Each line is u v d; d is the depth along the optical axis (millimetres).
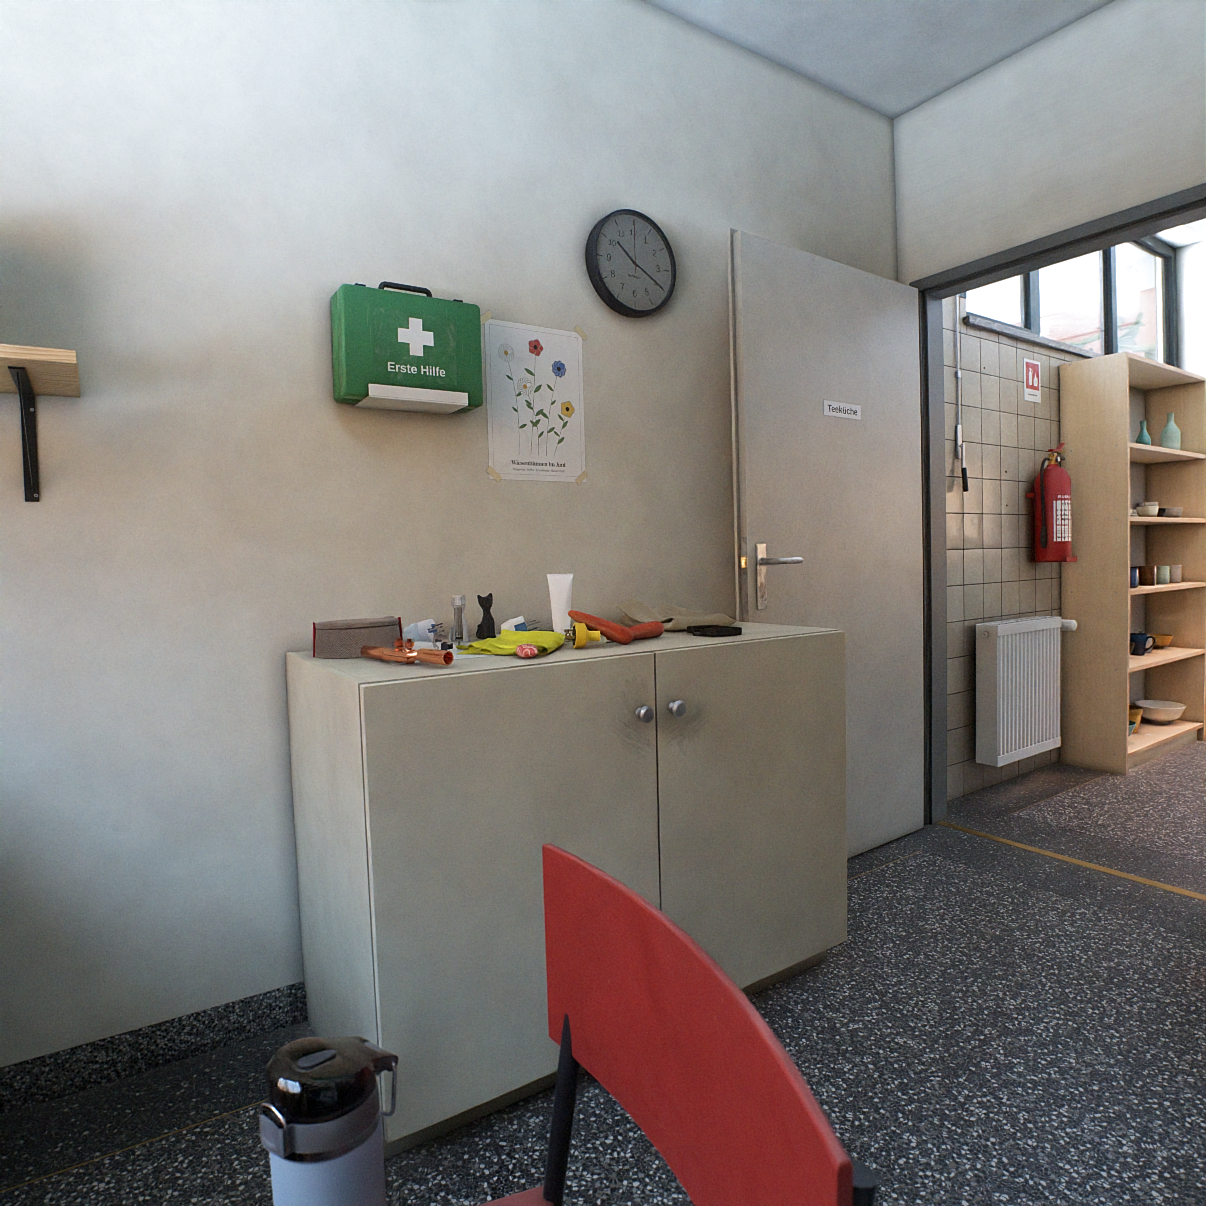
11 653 1463
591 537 2199
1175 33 2128
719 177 2436
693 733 1637
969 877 2474
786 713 1793
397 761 1281
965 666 3264
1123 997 1764
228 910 1690
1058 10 2301
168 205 1591
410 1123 1305
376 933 1267
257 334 1697
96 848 1548
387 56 1839
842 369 2575
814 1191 361
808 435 2479
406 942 1296
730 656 1691
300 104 1731
